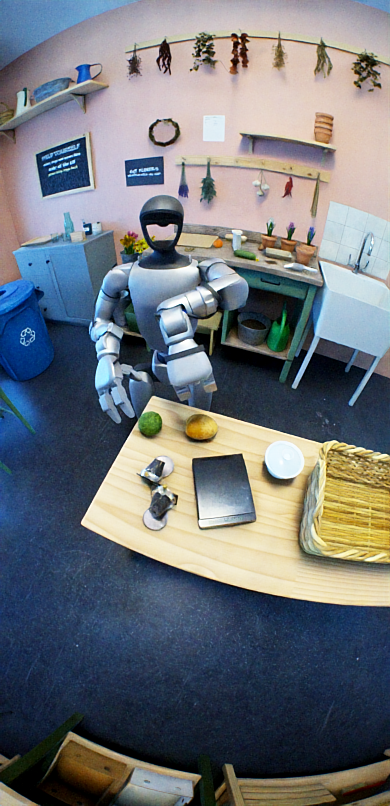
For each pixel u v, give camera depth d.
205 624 0.910
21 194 1.725
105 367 0.608
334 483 0.565
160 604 0.977
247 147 1.098
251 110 0.863
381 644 0.677
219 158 1.206
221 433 0.679
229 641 0.845
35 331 1.752
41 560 1.071
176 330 0.478
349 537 0.470
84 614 0.911
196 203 1.543
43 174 1.519
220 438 0.669
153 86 0.817
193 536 0.507
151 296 0.667
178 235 0.553
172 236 1.658
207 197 1.415
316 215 1.307
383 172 0.846
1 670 0.581
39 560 1.069
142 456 0.634
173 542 0.498
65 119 1.066
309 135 0.881
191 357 0.482
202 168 1.311
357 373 2.002
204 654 0.804
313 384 1.902
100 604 0.956
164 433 0.679
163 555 0.479
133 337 2.277
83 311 2.219
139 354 2.118
